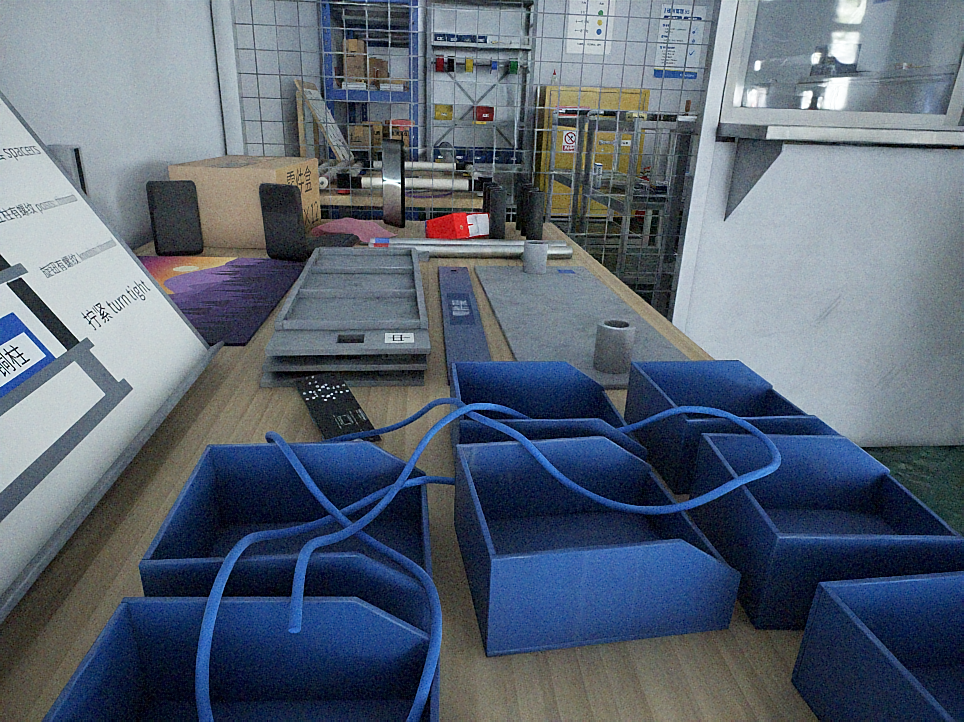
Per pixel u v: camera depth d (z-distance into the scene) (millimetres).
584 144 5557
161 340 478
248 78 1703
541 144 5569
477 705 243
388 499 311
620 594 264
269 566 243
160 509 352
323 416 436
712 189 1634
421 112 5783
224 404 477
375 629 227
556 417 458
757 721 240
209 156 1375
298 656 231
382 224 1226
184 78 1226
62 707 182
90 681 196
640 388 431
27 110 727
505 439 360
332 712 235
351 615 225
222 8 1380
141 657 228
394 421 460
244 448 321
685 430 366
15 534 286
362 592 252
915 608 248
